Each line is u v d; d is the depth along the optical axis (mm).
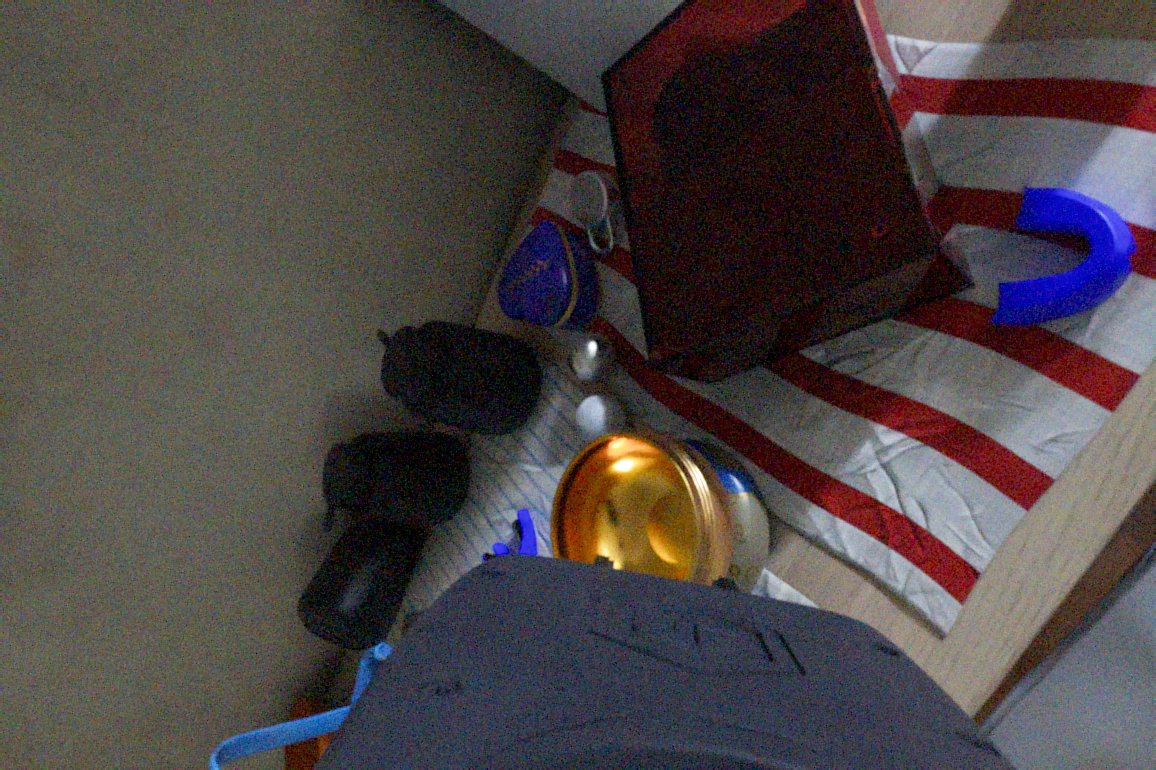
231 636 700
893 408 362
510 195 646
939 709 96
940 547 335
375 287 605
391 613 639
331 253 564
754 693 85
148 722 687
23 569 534
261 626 718
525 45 479
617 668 87
